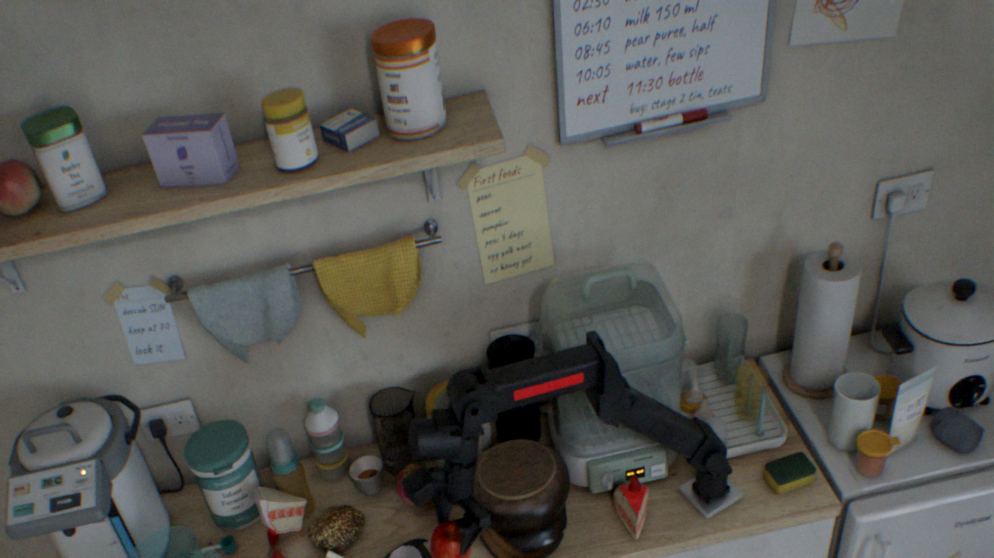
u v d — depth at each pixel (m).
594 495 1.772
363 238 1.690
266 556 1.782
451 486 1.486
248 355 1.741
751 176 1.737
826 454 1.761
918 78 1.667
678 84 1.593
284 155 1.414
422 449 1.421
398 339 1.838
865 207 1.819
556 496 1.623
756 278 1.883
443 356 1.881
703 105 1.624
